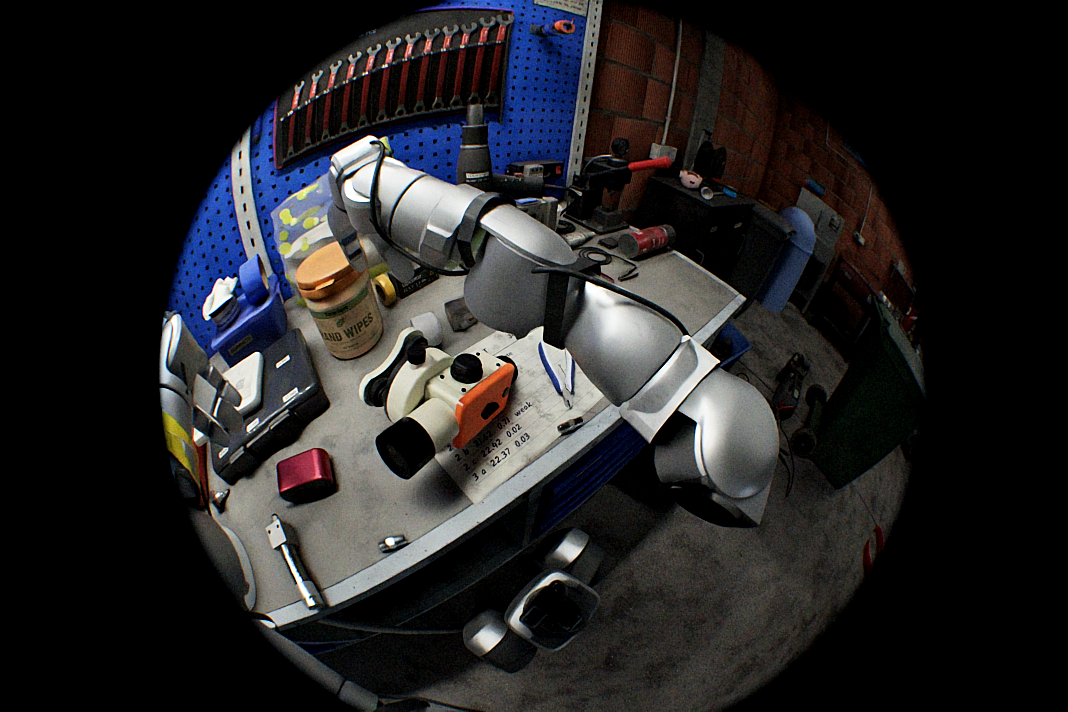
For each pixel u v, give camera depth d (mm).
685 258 809
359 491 340
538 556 549
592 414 451
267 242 439
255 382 330
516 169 763
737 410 158
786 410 1500
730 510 149
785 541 1061
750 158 1862
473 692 637
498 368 388
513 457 398
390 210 177
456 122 574
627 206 1332
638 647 810
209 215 232
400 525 322
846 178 1347
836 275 1835
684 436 174
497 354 509
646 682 680
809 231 1665
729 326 1700
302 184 446
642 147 1093
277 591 203
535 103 649
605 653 800
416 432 289
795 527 1103
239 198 290
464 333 534
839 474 1152
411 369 327
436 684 634
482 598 924
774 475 1320
